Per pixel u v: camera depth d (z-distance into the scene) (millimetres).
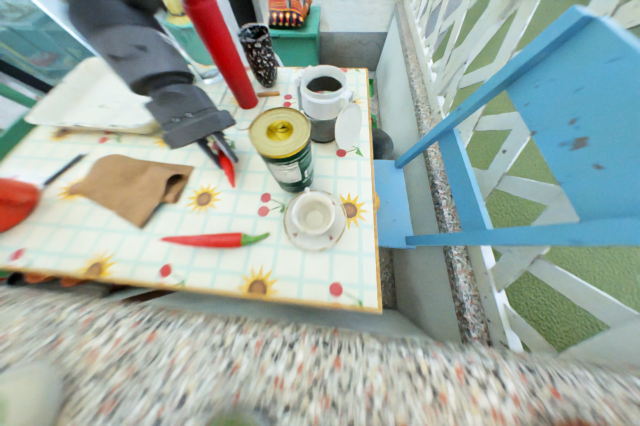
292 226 243
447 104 627
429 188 630
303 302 216
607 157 190
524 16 392
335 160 299
